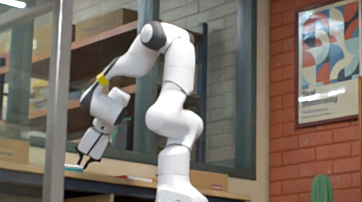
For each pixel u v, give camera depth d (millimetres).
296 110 4717
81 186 3563
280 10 4942
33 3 1611
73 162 4013
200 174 4055
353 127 4442
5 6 7255
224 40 5244
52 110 1585
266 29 4965
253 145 4759
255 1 4929
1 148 3392
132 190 3725
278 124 4826
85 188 3574
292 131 4739
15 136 3830
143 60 3470
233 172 4635
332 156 4513
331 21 4645
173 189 3189
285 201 4701
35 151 3893
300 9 4806
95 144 3693
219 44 5275
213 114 5213
